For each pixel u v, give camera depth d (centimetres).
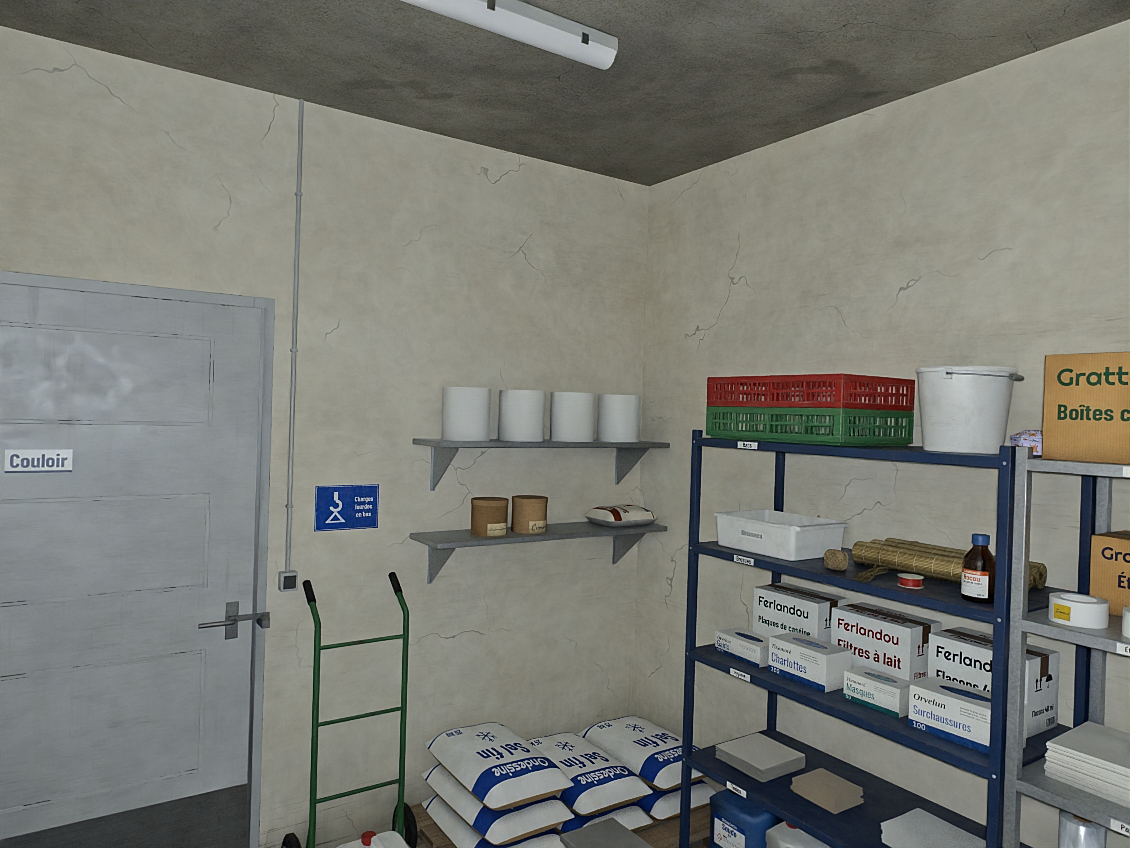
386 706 321.3
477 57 256.0
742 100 284.0
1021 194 242.9
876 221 285.3
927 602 212.2
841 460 295.4
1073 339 229.6
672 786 315.6
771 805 255.5
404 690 305.7
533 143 336.4
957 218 259.8
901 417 260.6
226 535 279.5
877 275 284.4
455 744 306.3
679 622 368.0
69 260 256.0
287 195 294.6
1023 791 190.5
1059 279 233.2
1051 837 231.4
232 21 236.9
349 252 308.5
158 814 269.0
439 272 330.5
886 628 253.9
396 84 279.4
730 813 282.0
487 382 344.6
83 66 257.0
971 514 253.6
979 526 251.3
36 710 248.6
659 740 340.5
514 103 293.3
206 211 278.9
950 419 220.1
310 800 286.3
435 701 333.7
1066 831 191.5
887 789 268.5
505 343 349.3
